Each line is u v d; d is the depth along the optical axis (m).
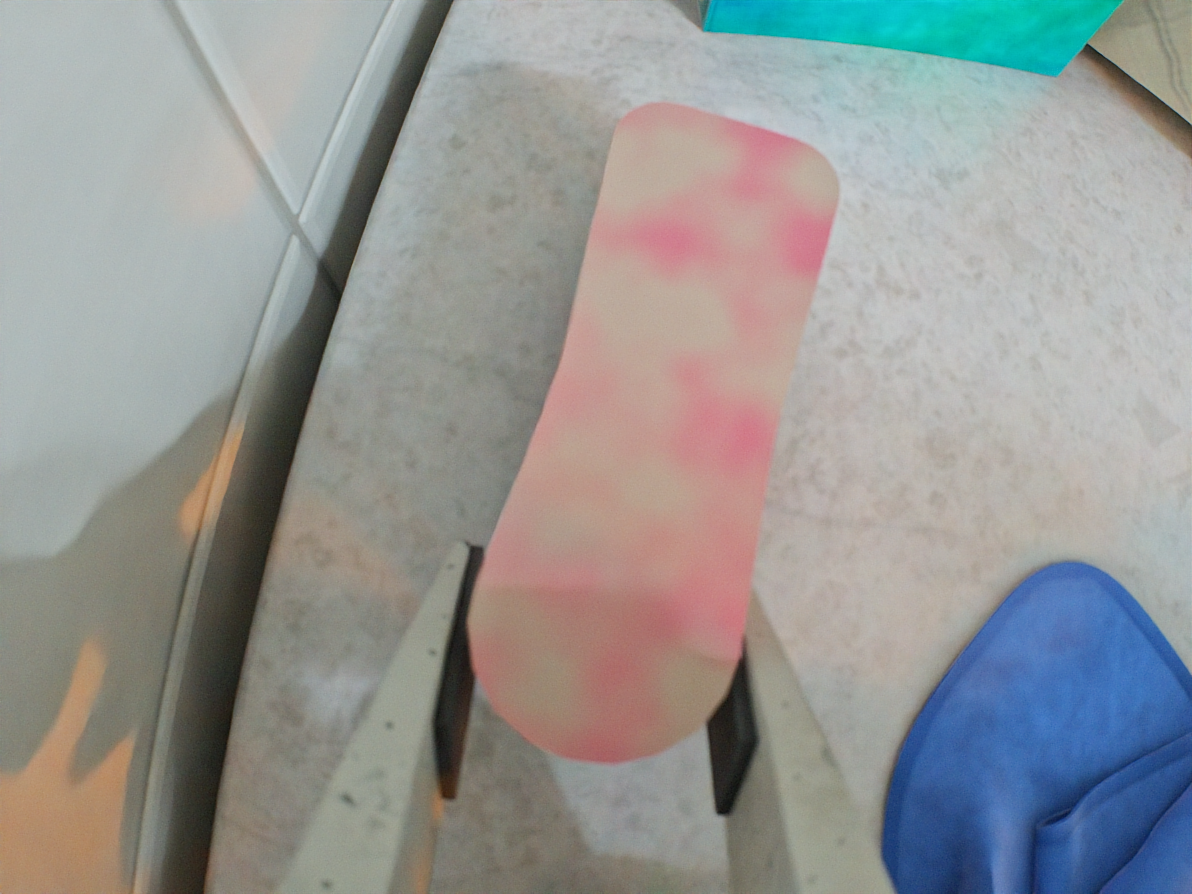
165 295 0.097
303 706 0.120
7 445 0.070
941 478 0.134
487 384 0.133
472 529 0.128
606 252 0.099
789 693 0.086
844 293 0.141
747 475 0.094
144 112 0.080
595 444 0.094
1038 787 0.119
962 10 0.140
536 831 0.117
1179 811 0.112
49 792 0.083
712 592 0.090
